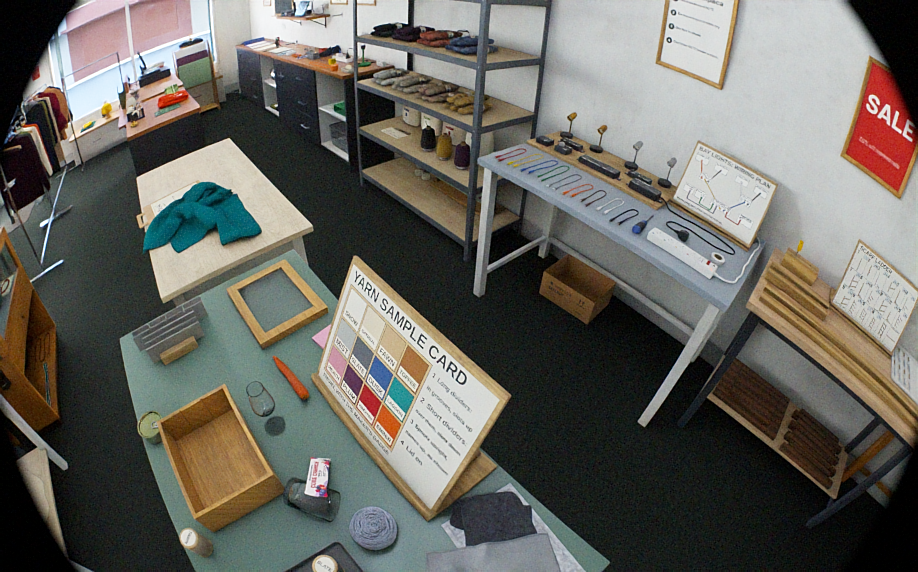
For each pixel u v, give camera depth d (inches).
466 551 27.24
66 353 74.51
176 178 68.28
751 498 61.18
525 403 79.01
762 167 61.23
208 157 74.68
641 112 76.30
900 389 38.50
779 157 57.60
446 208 117.25
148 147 96.76
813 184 54.01
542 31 83.73
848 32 35.38
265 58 173.54
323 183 136.84
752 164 62.64
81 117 163.09
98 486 53.03
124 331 83.09
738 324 78.00
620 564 54.92
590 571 26.80
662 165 78.28
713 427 74.25
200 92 201.62
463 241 106.36
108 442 60.82
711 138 67.12
